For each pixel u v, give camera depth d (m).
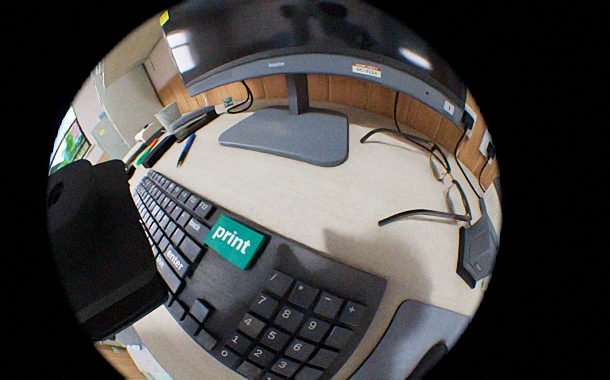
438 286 0.053
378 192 0.124
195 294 0.092
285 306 0.075
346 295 0.076
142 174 0.273
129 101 0.362
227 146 0.216
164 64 0.289
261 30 0.076
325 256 0.095
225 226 0.112
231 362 0.053
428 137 0.165
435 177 0.112
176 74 0.345
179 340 0.074
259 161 0.180
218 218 0.128
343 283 0.081
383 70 0.067
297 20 0.050
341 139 0.163
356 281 0.079
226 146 0.218
